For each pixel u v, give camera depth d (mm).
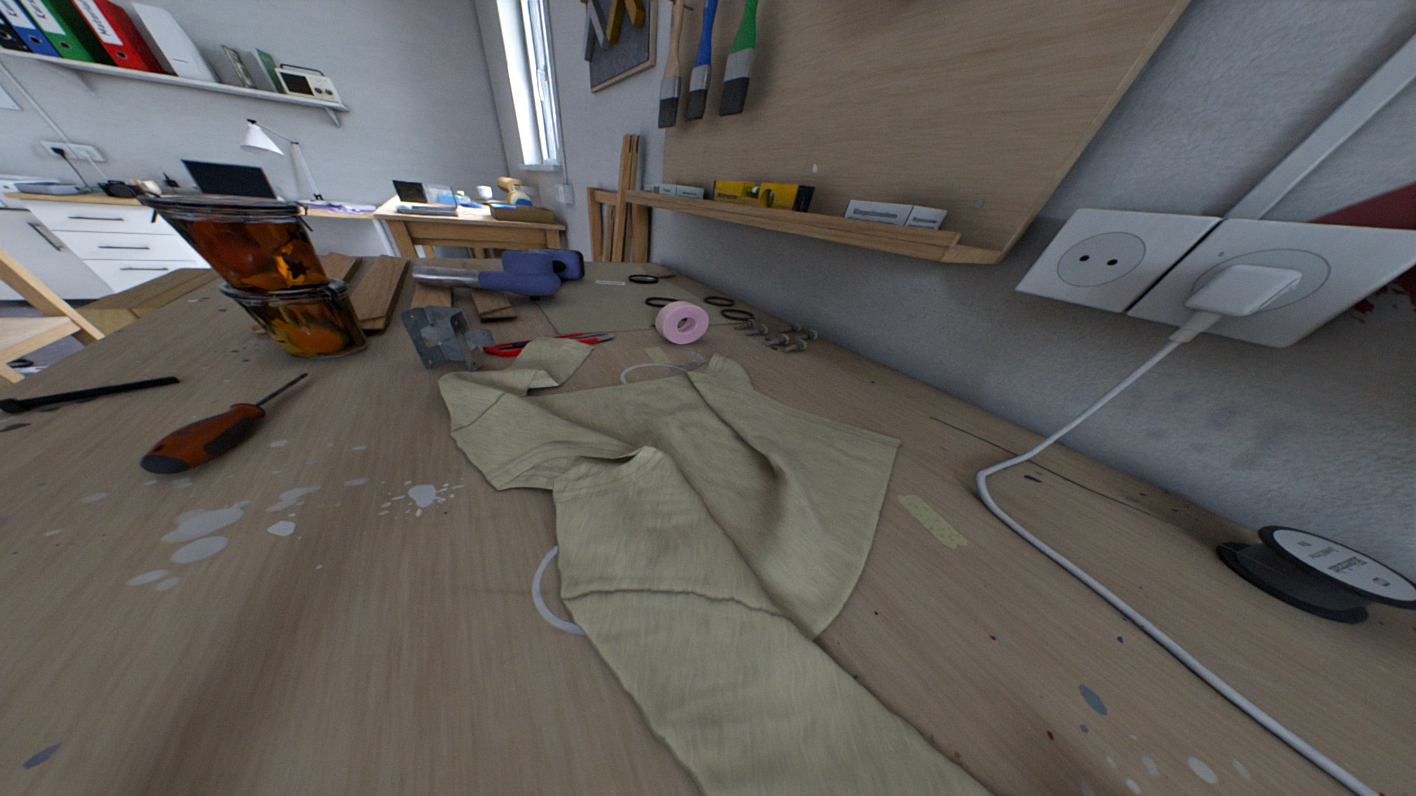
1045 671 177
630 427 316
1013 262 375
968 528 255
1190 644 197
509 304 546
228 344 378
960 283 421
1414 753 162
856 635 183
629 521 215
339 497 224
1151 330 309
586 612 176
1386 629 218
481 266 739
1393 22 204
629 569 192
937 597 206
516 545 207
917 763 140
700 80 602
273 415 286
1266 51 236
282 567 183
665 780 131
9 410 254
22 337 1333
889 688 164
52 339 1426
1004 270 383
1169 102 272
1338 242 214
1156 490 319
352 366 364
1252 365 272
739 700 151
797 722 146
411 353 402
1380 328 229
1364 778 152
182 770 121
